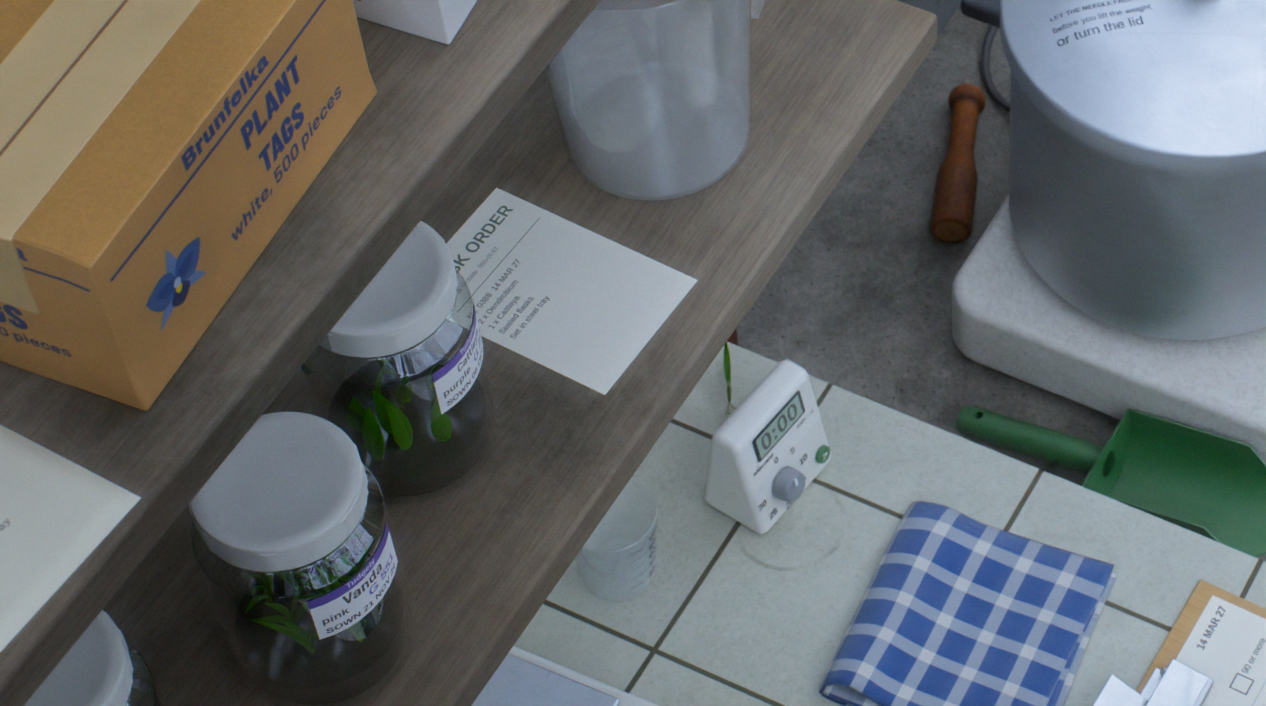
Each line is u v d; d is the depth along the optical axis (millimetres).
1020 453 2012
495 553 1302
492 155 1455
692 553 1775
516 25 1104
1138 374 1969
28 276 942
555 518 1315
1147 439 1991
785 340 2071
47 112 963
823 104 1483
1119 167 1836
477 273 1405
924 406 2036
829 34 1515
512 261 1410
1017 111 1912
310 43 1018
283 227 1037
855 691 1709
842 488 1810
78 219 934
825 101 1484
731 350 1877
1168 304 1929
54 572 940
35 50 981
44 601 933
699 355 1380
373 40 1097
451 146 1068
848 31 1517
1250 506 1961
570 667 1721
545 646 1730
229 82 974
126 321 953
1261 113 1809
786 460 1775
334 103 1050
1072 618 1744
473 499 1321
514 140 1462
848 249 2126
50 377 989
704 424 1838
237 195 998
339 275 1025
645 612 1747
